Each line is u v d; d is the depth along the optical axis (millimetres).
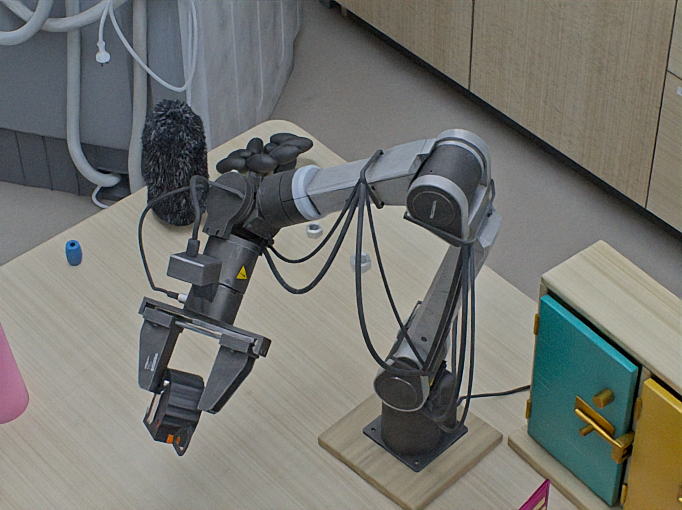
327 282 2242
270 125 2472
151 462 2029
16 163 3467
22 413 2085
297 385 2113
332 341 2166
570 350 1870
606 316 1827
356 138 3602
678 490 1815
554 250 3354
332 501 1985
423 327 1865
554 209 3439
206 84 3166
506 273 3310
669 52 3036
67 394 2106
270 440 2051
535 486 1998
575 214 3428
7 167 3482
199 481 2008
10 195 3484
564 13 3199
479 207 1758
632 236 3380
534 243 3369
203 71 3146
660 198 3236
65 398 2102
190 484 2004
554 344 1891
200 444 2048
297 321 2192
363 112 3664
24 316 2202
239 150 2381
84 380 2123
